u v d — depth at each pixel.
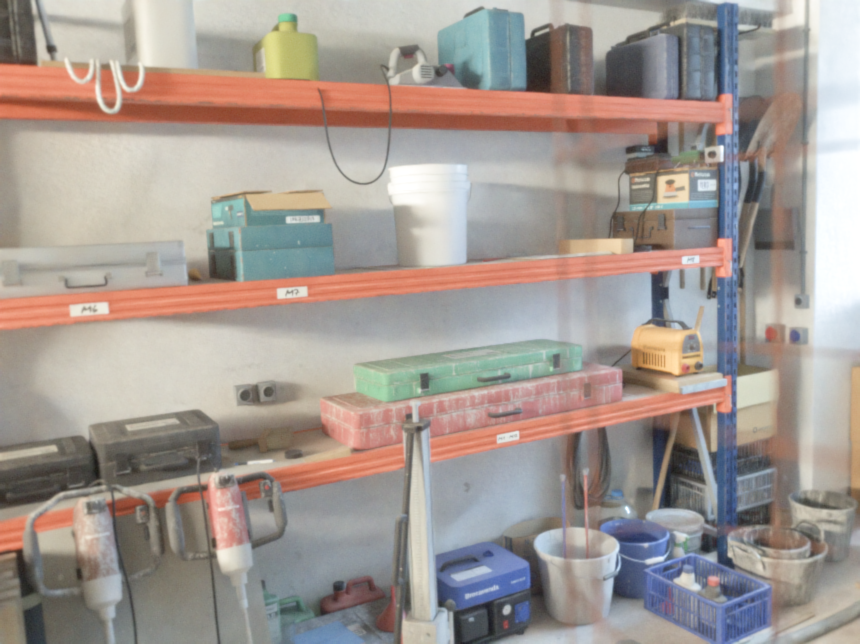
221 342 2.965
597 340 3.866
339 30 3.087
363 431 2.728
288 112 2.878
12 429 2.648
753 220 3.981
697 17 3.517
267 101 2.443
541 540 3.461
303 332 3.121
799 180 4.080
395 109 2.655
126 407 2.819
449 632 2.678
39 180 2.623
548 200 3.649
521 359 3.107
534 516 3.768
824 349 4.146
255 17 2.924
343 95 2.561
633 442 4.042
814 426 4.160
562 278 0.759
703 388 3.455
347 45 3.108
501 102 2.858
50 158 2.634
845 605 3.327
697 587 3.177
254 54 2.658
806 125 4.000
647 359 3.623
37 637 2.512
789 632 3.133
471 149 3.424
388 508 3.376
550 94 2.960
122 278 2.295
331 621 3.025
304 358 3.132
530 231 3.614
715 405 3.801
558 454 3.807
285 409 3.112
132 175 2.763
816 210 4.018
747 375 3.925
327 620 3.034
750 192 3.963
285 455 2.686
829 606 3.324
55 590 2.125
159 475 2.488
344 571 3.299
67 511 2.261
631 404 3.296
